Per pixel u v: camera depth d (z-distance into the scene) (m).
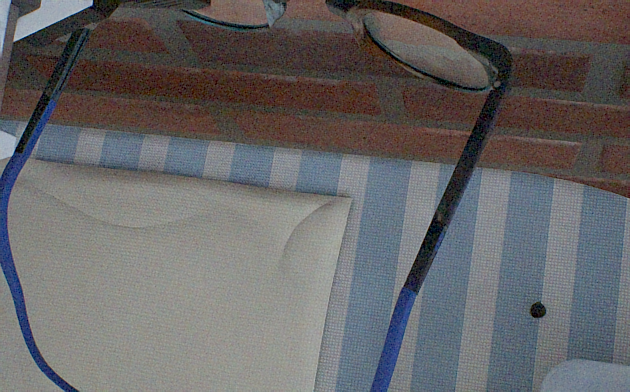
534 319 0.564
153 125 0.905
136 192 0.610
